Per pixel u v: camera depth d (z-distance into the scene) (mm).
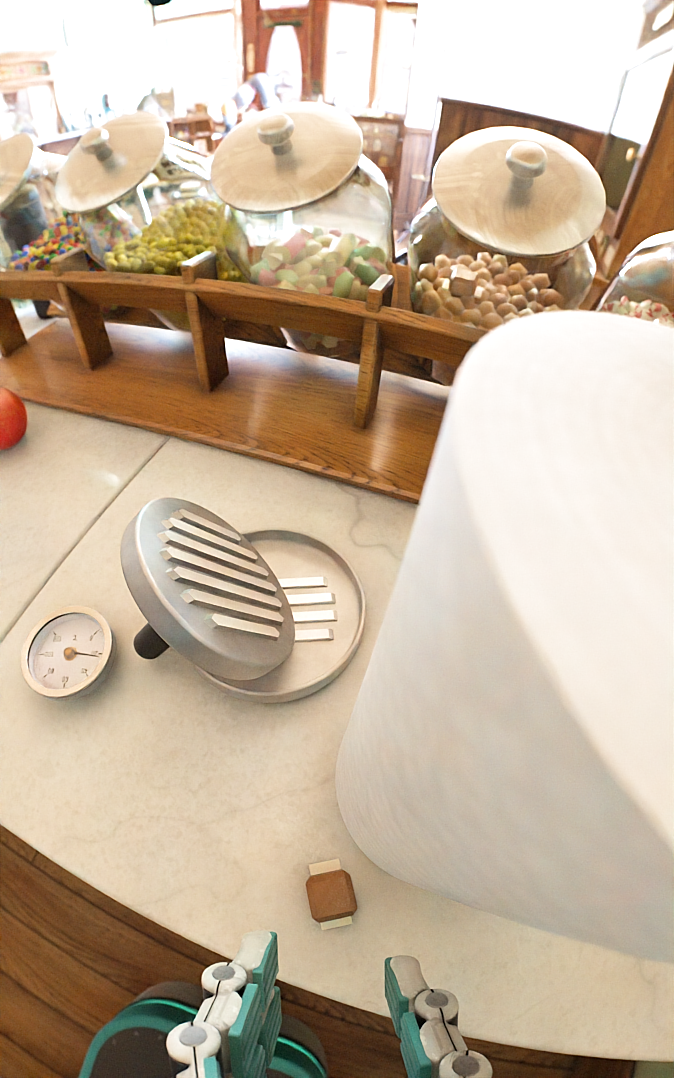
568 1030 148
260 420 398
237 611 219
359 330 331
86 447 388
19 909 773
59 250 391
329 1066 637
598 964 168
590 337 72
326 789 228
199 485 361
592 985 161
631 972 163
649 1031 142
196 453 386
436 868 89
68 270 362
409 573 71
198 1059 75
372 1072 629
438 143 1381
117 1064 463
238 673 205
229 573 236
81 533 328
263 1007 111
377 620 293
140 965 740
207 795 222
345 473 360
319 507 351
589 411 55
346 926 185
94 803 213
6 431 359
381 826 122
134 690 255
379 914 189
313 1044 605
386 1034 681
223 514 343
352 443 383
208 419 397
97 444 391
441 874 89
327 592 300
